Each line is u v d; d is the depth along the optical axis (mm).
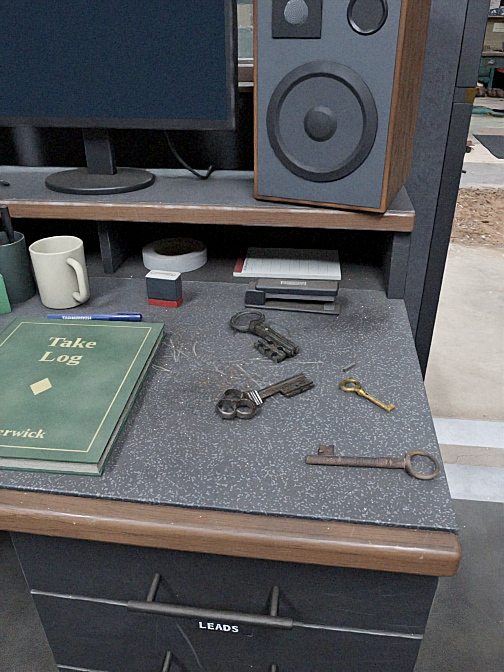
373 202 806
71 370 687
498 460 1631
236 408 629
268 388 665
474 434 1727
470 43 970
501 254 3061
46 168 1097
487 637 1157
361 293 921
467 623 1186
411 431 613
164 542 509
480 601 1232
